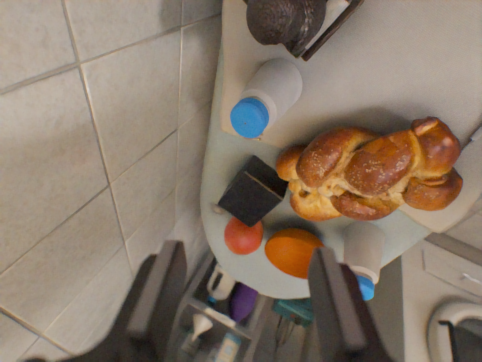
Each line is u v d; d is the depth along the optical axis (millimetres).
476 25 223
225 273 1324
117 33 233
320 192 342
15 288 254
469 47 233
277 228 510
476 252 1343
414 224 375
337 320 74
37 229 247
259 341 1501
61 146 231
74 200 276
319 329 89
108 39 227
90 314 430
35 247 255
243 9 288
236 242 459
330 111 321
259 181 382
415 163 266
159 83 324
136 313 75
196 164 595
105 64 236
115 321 77
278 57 306
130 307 81
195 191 679
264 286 687
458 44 235
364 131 297
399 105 286
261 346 1486
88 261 354
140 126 327
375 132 301
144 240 505
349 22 257
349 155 299
